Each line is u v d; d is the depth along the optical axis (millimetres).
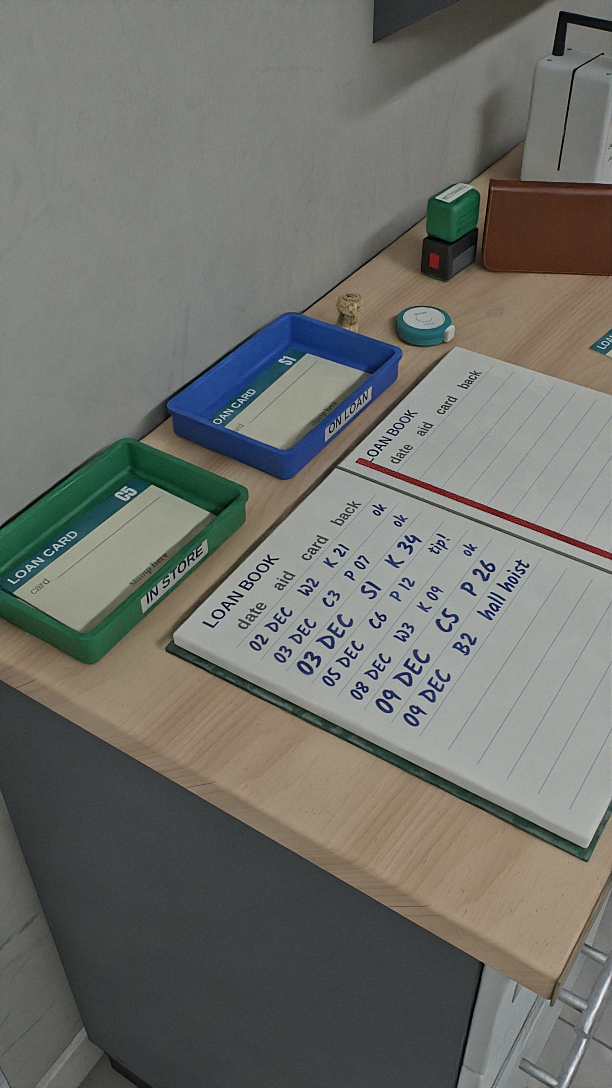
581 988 1307
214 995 852
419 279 1034
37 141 657
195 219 820
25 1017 1072
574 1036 1265
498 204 997
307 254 982
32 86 638
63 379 760
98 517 765
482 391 868
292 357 923
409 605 689
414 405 854
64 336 744
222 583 704
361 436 846
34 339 720
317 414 861
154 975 910
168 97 743
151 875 775
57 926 988
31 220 677
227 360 877
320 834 580
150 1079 1127
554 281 1030
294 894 657
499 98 1214
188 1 724
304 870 629
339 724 628
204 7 740
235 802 605
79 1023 1185
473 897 552
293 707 641
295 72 860
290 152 896
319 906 647
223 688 656
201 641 666
